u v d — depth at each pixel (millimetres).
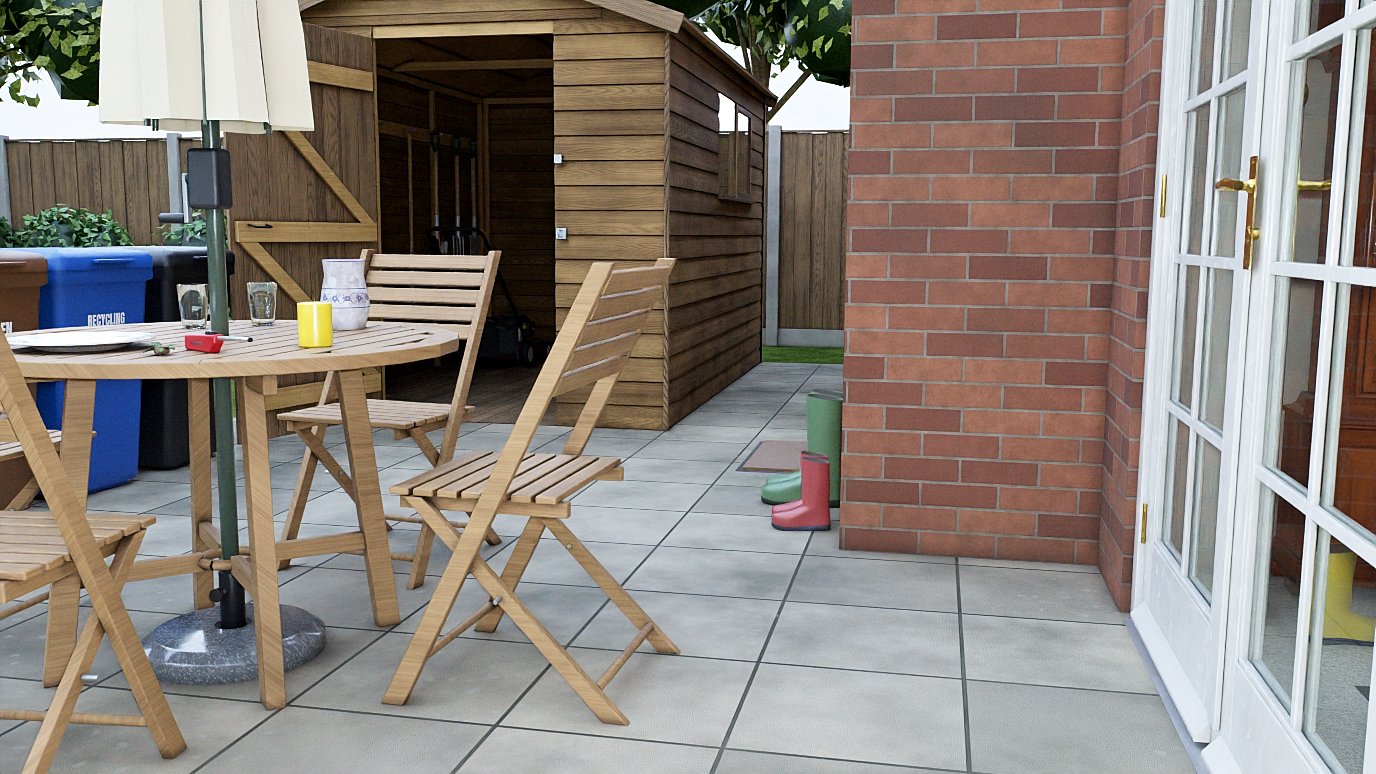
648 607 2981
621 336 2497
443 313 3434
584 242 5618
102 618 1910
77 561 1839
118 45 2385
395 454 5005
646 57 5441
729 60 6603
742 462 4875
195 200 2493
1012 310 3341
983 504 3428
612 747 2168
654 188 5519
